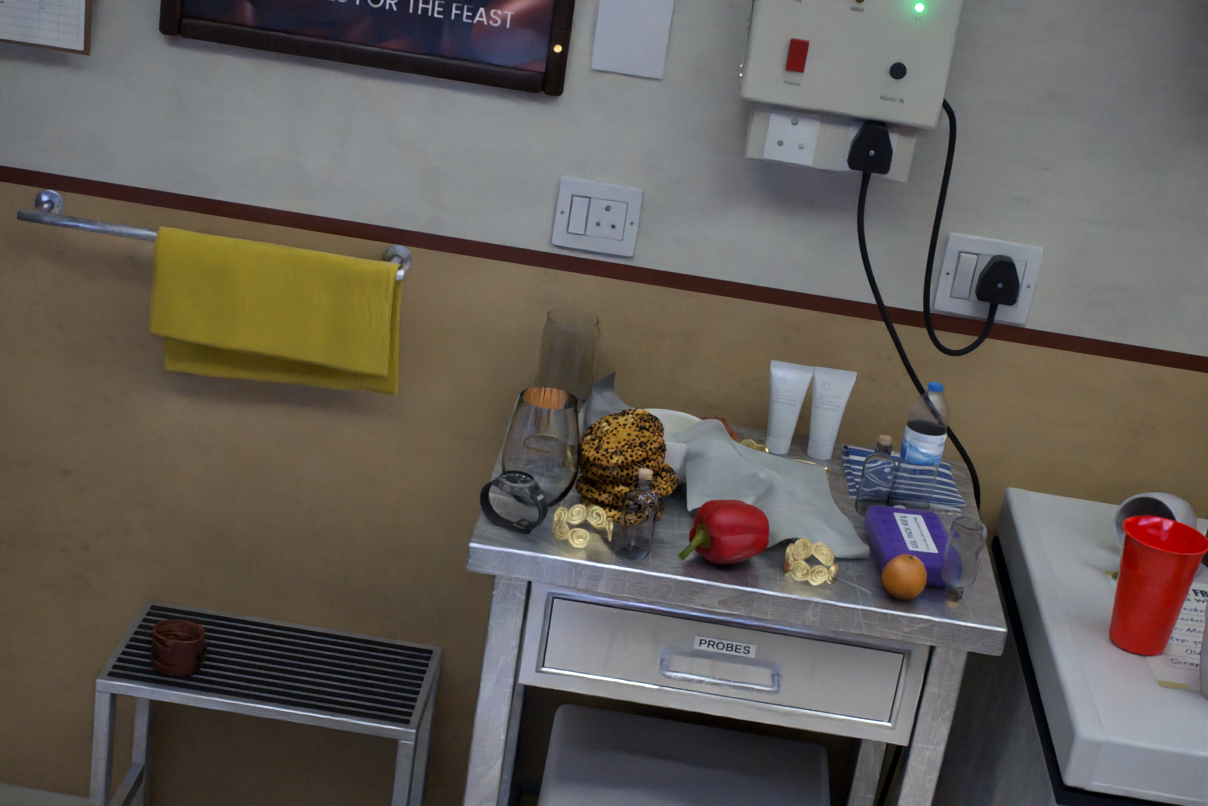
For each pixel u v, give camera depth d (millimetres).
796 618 2173
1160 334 2536
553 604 2223
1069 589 2305
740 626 2216
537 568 2172
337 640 2721
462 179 2525
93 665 2825
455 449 2663
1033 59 2419
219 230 2572
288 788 2879
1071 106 2436
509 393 2628
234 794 2889
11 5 2450
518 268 2563
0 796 2909
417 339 2609
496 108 2488
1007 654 2390
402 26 2448
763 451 2490
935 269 2525
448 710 2812
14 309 2633
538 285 2569
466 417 2645
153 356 2644
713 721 2789
